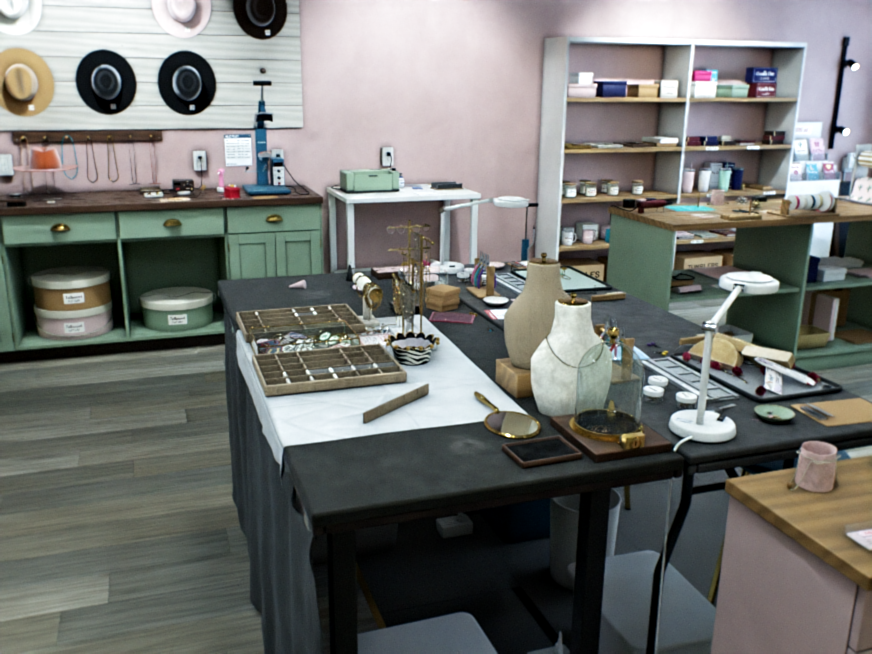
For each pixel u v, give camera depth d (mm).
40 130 5113
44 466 3633
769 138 6463
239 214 5044
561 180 5934
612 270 4891
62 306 4945
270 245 5154
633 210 4721
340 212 5845
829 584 1463
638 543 3072
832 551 1432
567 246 6140
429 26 5694
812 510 1567
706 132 6594
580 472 1626
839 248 7000
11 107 5008
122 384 4602
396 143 5839
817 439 1797
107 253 5413
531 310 1983
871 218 4668
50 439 3902
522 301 1991
